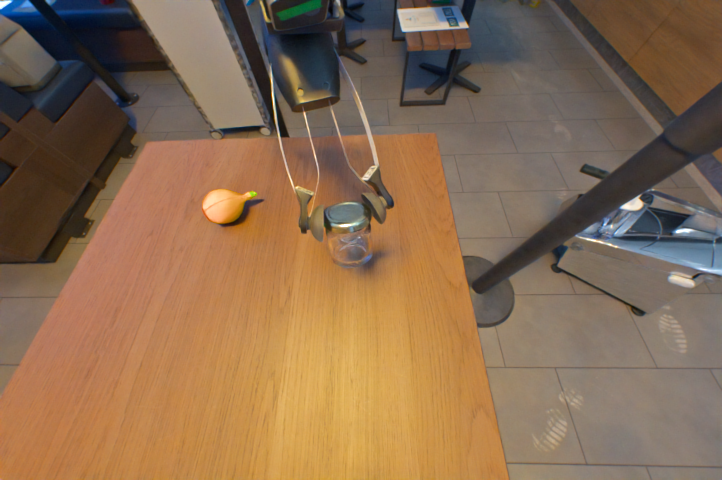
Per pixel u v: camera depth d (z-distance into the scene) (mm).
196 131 1819
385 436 345
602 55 2059
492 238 1317
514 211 1391
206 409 368
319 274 462
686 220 907
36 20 1835
